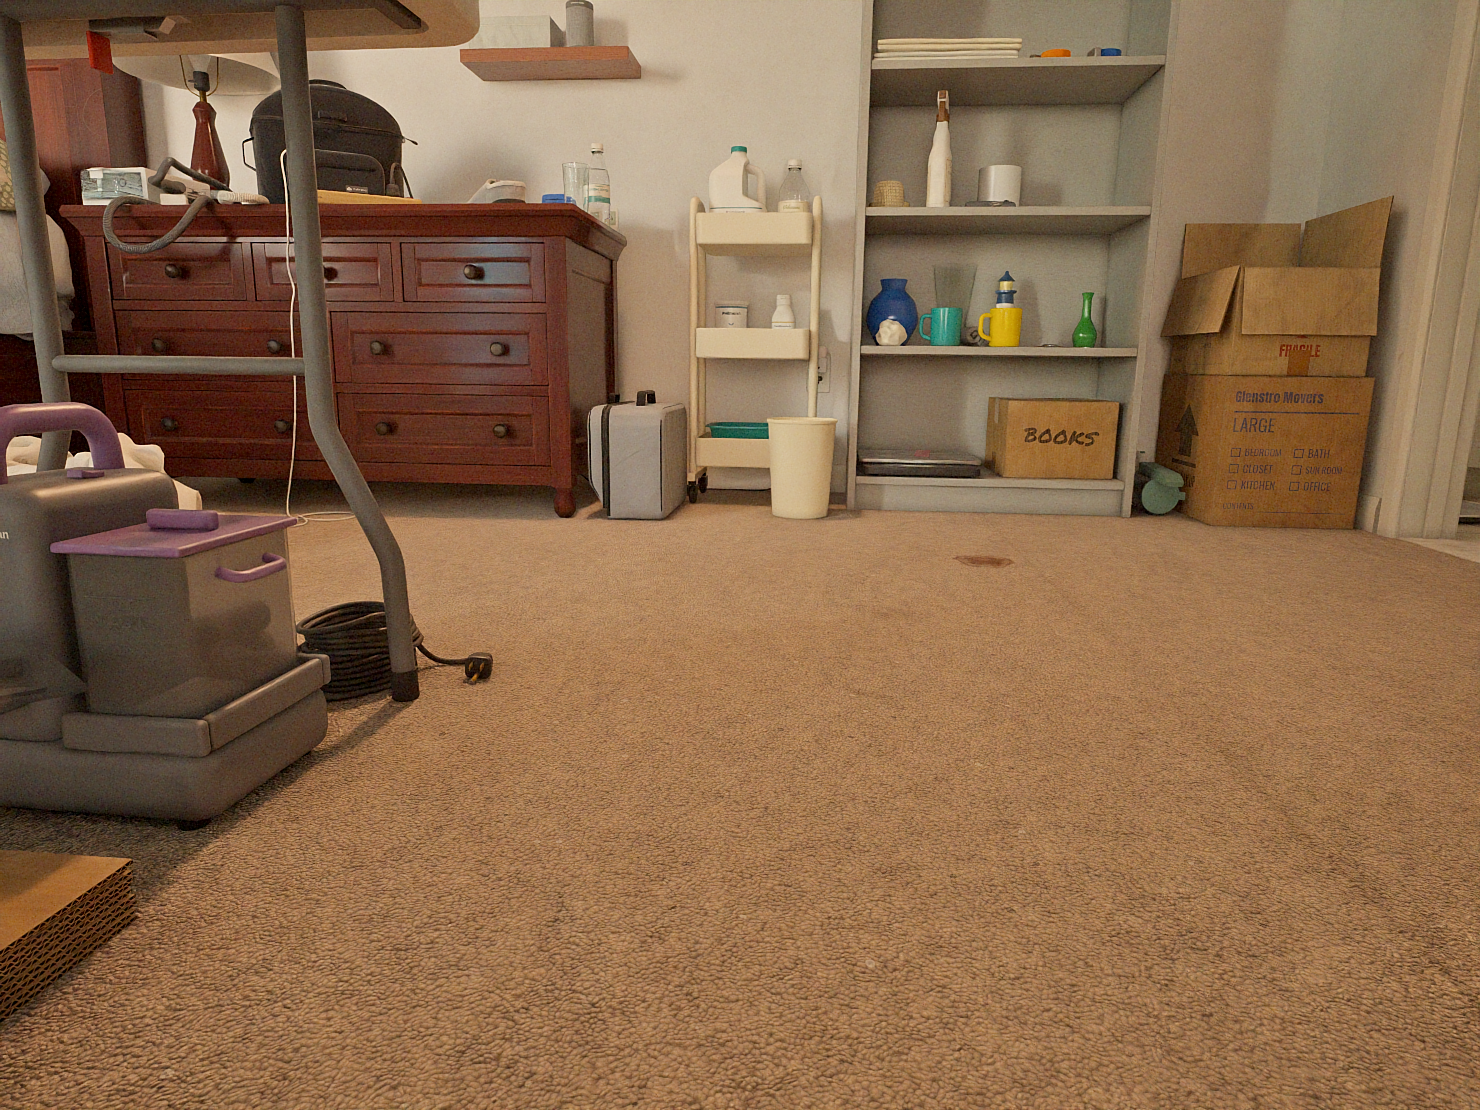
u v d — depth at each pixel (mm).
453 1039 509
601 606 1424
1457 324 1992
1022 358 2614
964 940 603
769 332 2360
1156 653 1222
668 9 2549
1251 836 743
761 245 2350
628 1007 536
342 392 2262
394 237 2139
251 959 575
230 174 2753
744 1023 524
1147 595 1537
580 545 1901
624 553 1826
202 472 2300
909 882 670
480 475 2233
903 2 2462
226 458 2303
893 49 2199
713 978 562
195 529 763
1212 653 1225
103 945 587
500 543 1912
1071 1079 486
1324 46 2416
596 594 1498
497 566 1695
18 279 2338
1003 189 2375
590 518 2236
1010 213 2236
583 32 2467
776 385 2725
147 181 2256
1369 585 1630
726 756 882
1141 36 2317
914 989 555
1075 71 2200
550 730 940
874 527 2160
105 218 2102
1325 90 2436
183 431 2293
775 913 630
